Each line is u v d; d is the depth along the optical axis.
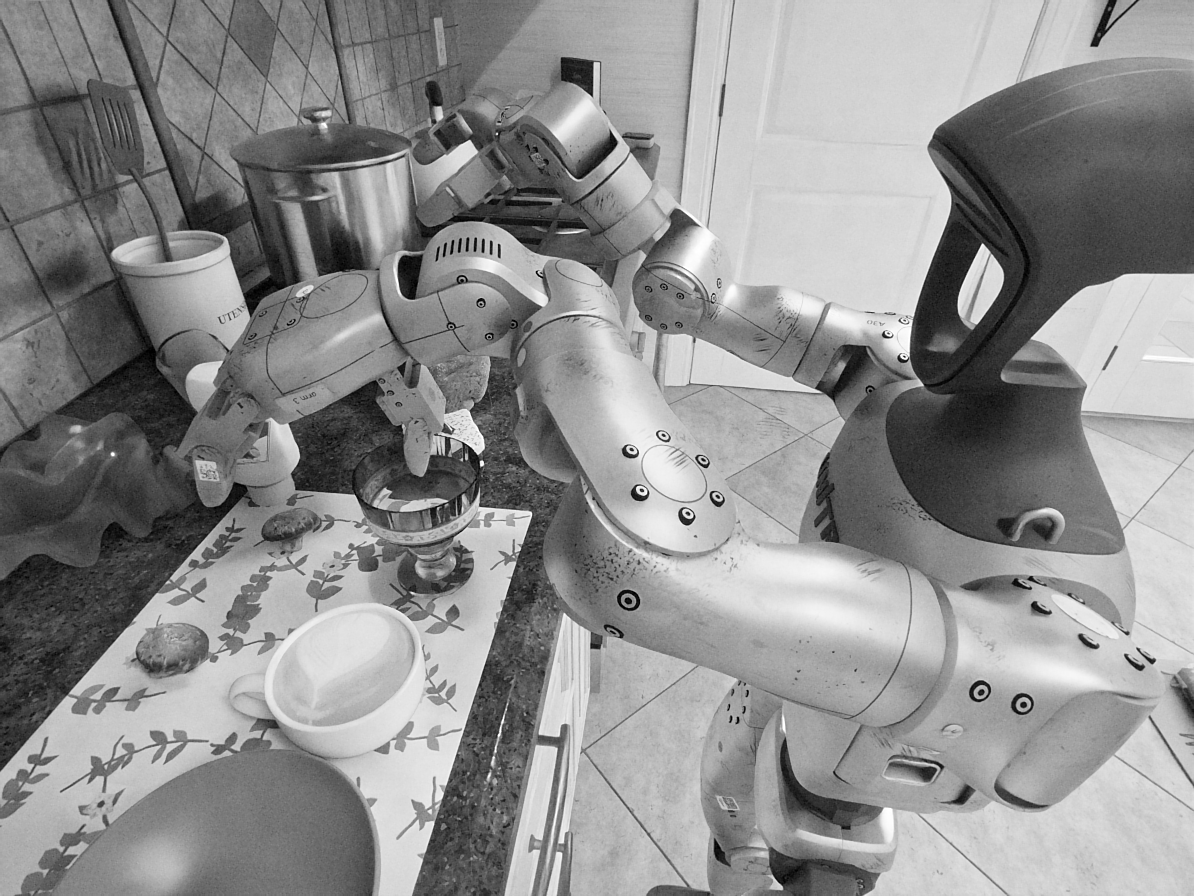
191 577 0.564
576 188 0.459
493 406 0.798
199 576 0.565
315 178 0.834
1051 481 0.321
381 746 0.444
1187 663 1.574
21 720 0.455
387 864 0.385
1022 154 0.243
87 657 0.497
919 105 1.954
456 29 1.957
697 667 1.549
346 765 0.433
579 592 0.234
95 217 0.795
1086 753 0.244
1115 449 2.314
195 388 0.555
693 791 1.312
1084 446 0.328
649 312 0.504
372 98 1.472
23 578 0.560
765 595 0.227
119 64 0.811
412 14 1.643
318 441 0.731
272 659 0.427
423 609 0.540
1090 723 0.239
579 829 1.250
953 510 0.327
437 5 1.797
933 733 0.237
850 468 0.409
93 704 0.465
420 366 0.366
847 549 0.251
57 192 0.744
